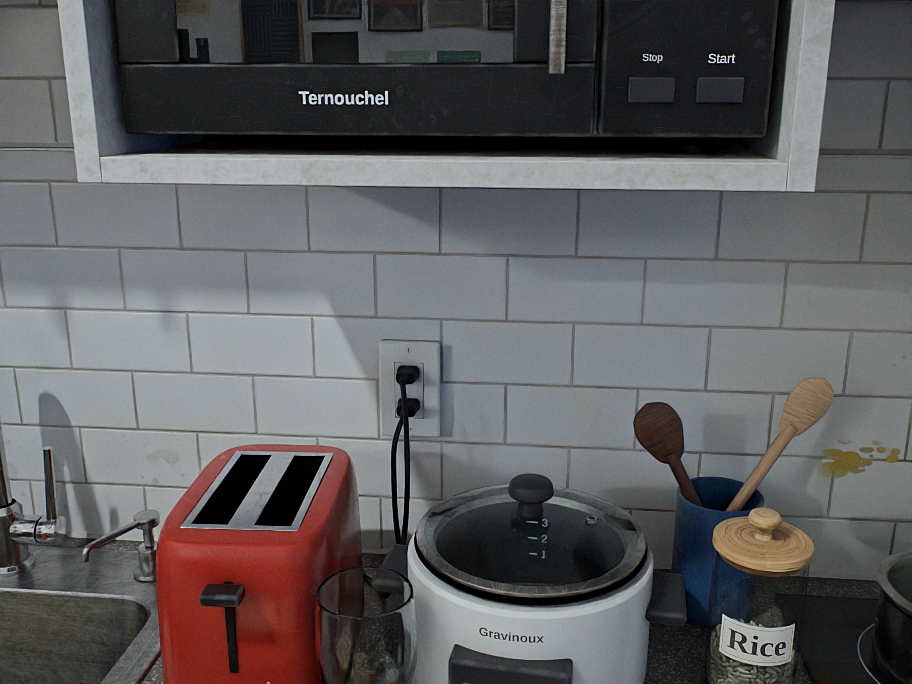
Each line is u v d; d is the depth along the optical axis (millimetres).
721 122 591
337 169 604
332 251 1009
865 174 928
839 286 961
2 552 1043
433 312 1016
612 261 979
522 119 604
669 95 586
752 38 575
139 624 1006
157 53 617
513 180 594
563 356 1015
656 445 932
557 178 591
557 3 541
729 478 1034
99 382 1084
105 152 627
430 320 1019
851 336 975
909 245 942
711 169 579
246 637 761
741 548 797
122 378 1079
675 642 929
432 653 772
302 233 1007
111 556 1092
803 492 1029
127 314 1056
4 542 1041
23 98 998
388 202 987
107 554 1095
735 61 580
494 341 1018
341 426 1067
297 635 764
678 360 1002
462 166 595
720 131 593
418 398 1026
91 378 1083
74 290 1054
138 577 1037
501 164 592
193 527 778
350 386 1051
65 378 1087
